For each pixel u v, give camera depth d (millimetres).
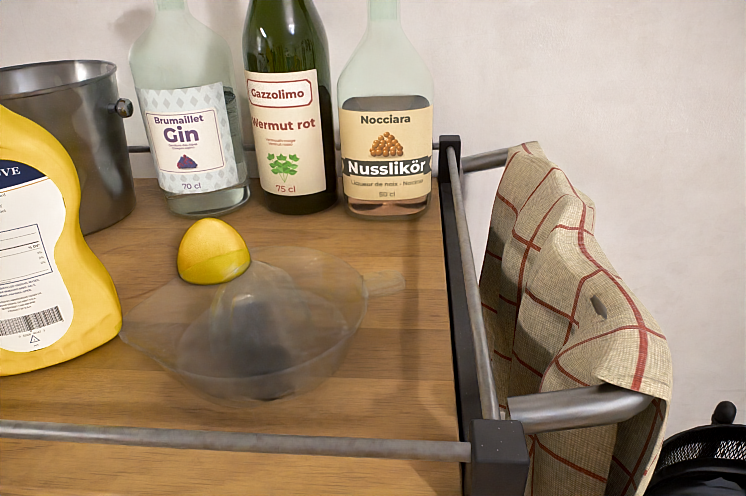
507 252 419
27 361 311
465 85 562
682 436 563
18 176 272
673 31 518
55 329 311
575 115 568
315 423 277
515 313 435
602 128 573
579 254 317
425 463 252
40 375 316
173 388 303
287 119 442
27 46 579
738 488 597
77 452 265
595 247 324
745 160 576
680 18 511
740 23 509
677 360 725
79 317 318
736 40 517
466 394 290
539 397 238
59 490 246
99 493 244
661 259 648
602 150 585
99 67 503
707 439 577
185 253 393
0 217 274
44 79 513
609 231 634
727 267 645
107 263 430
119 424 280
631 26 519
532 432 237
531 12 521
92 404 294
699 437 573
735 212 608
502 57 545
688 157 580
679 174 591
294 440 219
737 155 574
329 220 483
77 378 312
